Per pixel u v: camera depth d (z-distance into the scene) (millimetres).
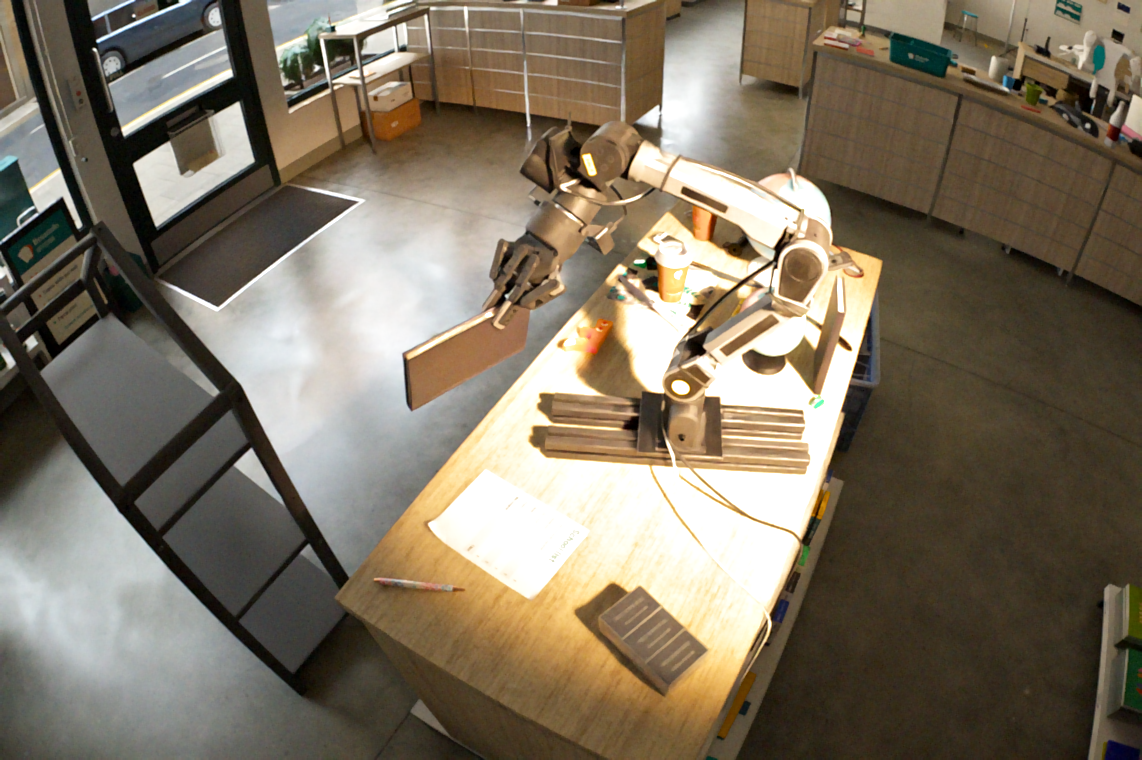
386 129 4279
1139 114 4178
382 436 2380
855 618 1819
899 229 3427
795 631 1806
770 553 946
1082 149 2554
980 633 1728
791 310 794
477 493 1036
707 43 6161
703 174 758
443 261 3186
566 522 996
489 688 806
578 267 3116
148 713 1541
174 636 1751
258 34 3252
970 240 3387
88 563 1913
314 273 3168
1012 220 3076
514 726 929
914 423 2376
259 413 2470
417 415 2453
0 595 1746
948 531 2015
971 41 8044
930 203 3320
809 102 3323
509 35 3955
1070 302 2984
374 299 2982
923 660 1692
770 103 4819
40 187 4854
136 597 1837
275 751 1521
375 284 3069
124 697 1564
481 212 3523
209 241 3501
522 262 850
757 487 1035
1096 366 2604
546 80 4081
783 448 1040
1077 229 2848
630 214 3471
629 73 3840
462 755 1561
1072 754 1364
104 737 1447
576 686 809
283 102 3691
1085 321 2865
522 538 976
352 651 1773
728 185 756
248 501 1607
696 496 1026
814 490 1654
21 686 1498
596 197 817
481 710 968
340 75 4148
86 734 1439
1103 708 1348
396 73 4512
